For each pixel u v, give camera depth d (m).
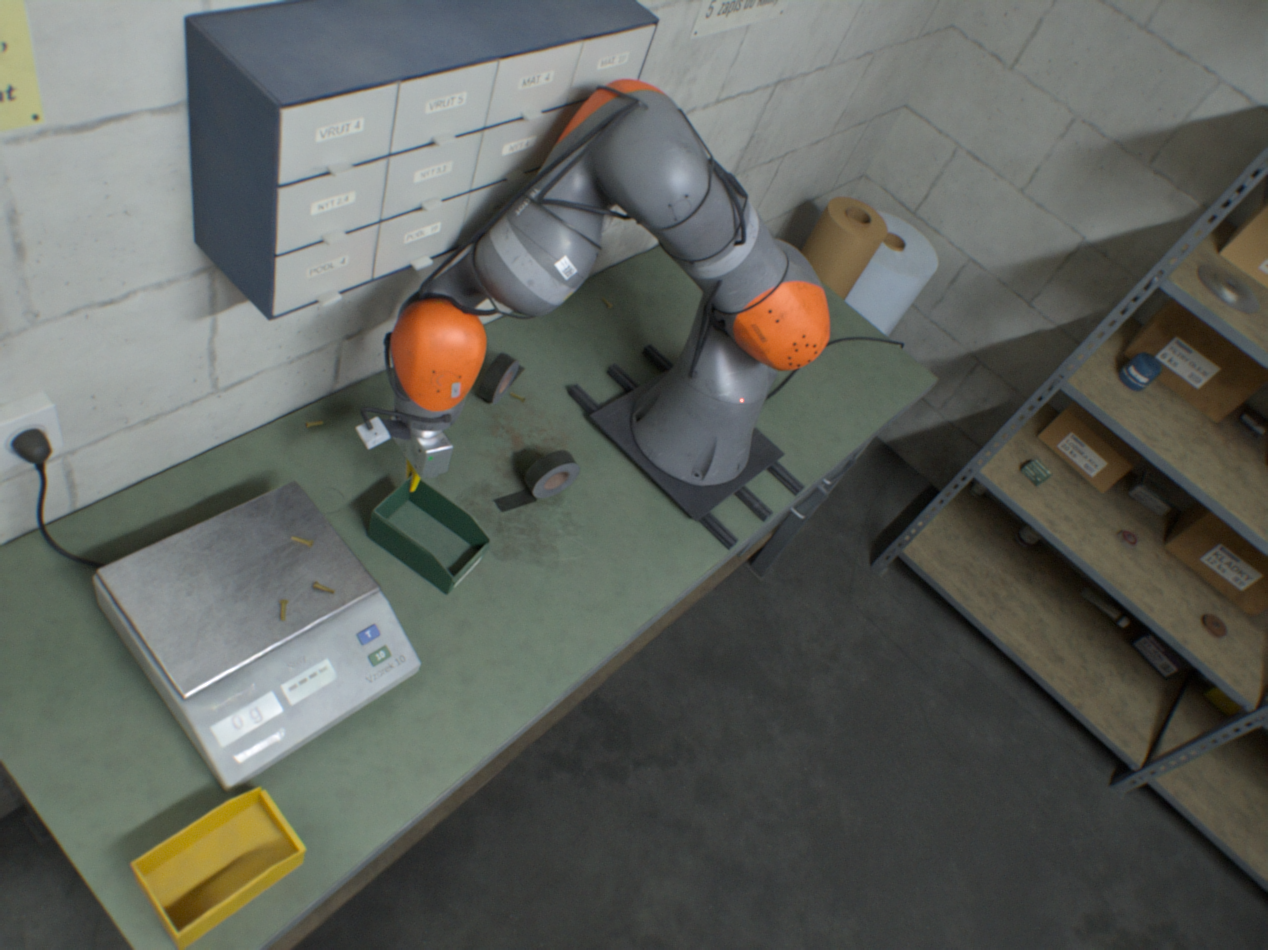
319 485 1.528
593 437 1.777
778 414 1.979
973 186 2.782
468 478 1.629
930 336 3.094
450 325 1.264
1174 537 2.618
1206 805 2.671
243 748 1.201
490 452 1.679
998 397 3.031
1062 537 2.539
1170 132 2.391
